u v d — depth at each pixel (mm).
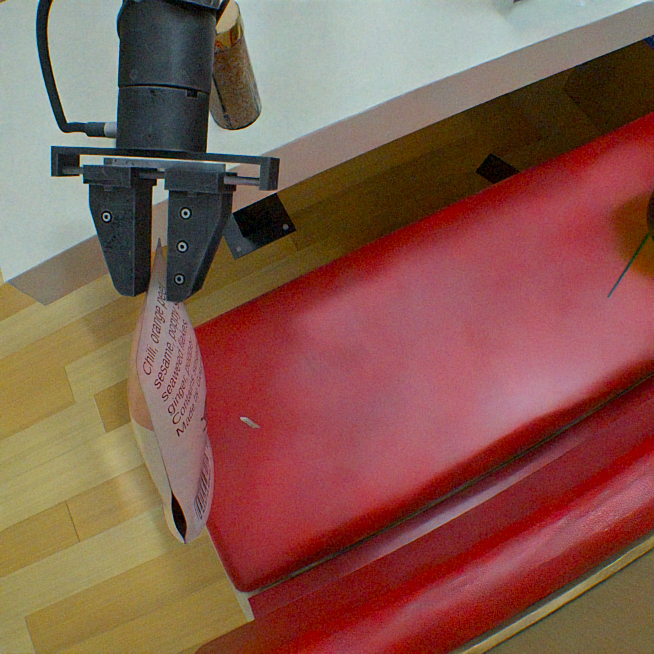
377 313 680
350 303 687
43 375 1124
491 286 677
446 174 1219
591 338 646
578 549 261
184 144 294
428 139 1254
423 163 1233
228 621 942
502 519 309
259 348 673
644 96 879
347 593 330
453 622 254
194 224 311
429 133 1260
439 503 646
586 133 1082
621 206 709
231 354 672
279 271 1166
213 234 313
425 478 607
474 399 632
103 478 1043
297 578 627
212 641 390
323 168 499
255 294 1152
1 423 1094
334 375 658
